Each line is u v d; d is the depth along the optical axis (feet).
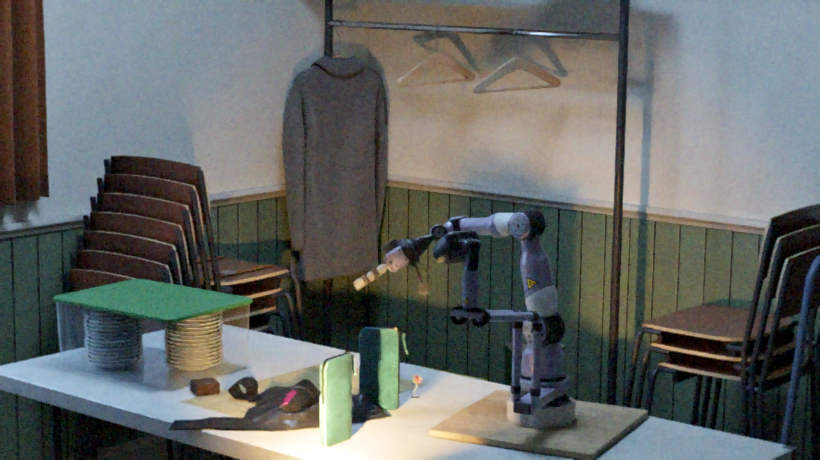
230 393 12.591
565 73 18.706
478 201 19.700
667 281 18.159
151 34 17.749
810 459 17.299
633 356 16.068
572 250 18.920
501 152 19.419
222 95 18.680
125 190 16.392
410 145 20.293
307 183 19.080
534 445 11.343
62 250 17.127
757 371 15.680
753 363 15.243
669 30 17.778
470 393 12.868
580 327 18.978
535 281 11.731
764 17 17.040
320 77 19.127
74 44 16.952
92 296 13.487
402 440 11.605
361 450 11.359
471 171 19.739
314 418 11.904
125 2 17.413
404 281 20.599
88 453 16.929
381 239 20.755
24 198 16.432
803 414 17.290
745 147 17.367
